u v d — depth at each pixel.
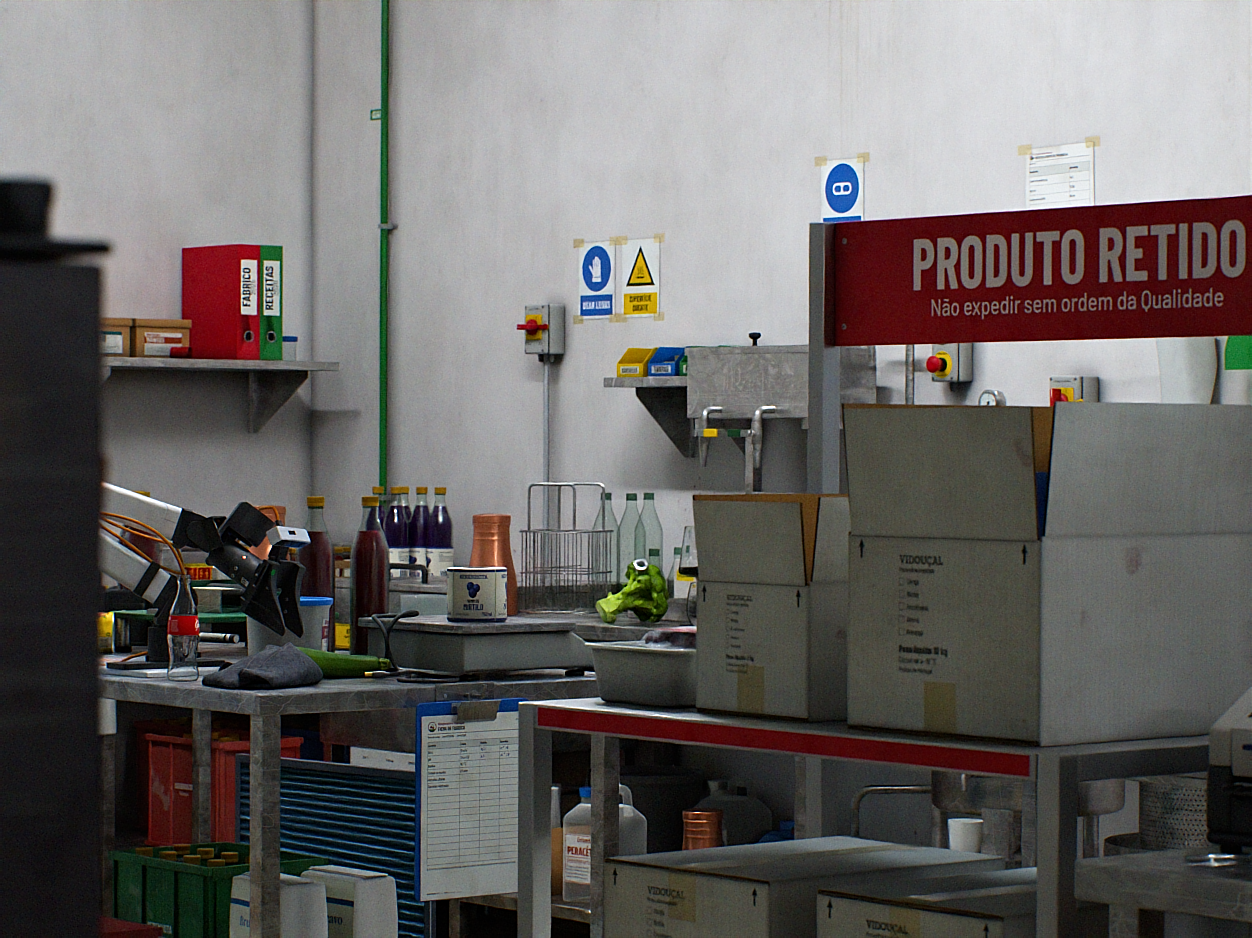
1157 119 7.791
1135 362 7.841
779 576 4.045
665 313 9.089
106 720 9.145
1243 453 3.891
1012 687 3.730
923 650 3.830
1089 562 3.746
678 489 9.050
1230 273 4.081
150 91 9.979
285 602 6.044
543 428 9.422
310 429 10.330
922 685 3.831
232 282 9.816
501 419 9.624
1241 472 3.892
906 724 3.850
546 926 4.312
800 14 8.691
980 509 3.762
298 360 10.301
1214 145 7.664
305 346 10.316
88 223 9.857
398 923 6.963
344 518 10.199
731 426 8.602
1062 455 3.706
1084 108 7.959
